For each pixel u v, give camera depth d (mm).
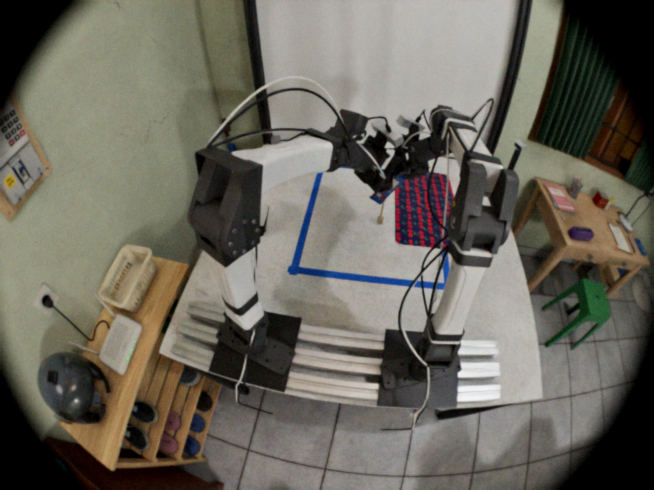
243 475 949
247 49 1084
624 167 955
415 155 618
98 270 745
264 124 1203
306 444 1079
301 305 739
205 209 340
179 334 677
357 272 802
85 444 422
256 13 789
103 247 765
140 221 959
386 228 908
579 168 1060
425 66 886
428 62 868
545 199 1105
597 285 1022
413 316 702
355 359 598
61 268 570
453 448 986
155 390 788
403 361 571
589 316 944
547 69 761
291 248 866
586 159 990
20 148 323
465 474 868
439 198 995
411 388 535
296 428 1137
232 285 407
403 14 727
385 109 1076
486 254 368
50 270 524
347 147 477
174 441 802
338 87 1046
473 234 357
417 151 608
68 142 527
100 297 685
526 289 718
